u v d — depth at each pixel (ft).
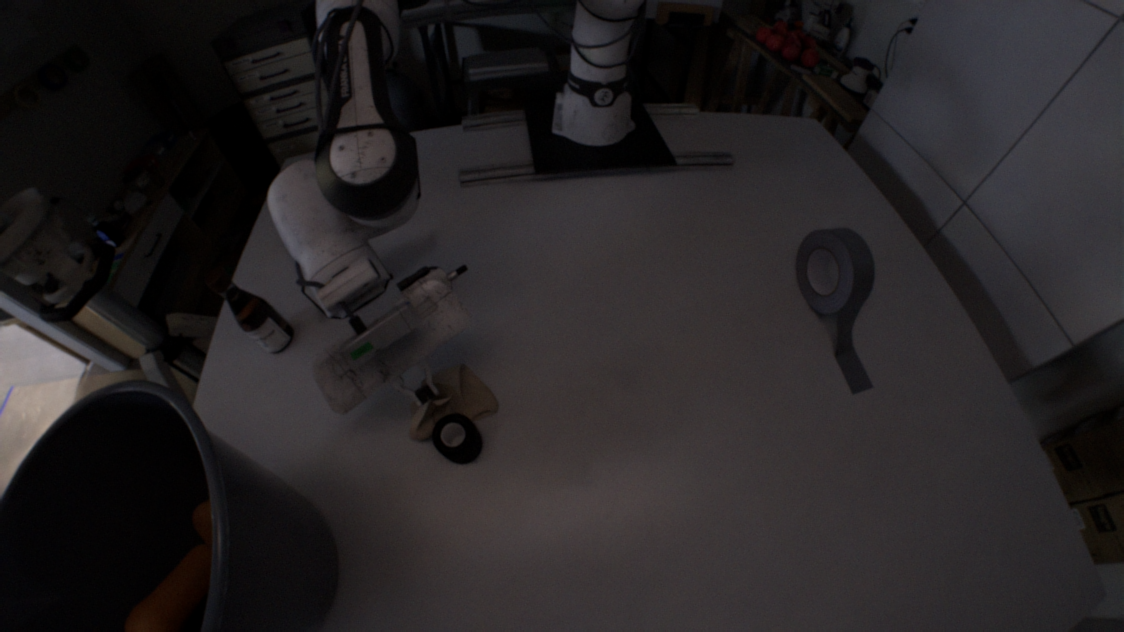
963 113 2.162
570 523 1.482
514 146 2.794
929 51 2.278
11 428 3.848
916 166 2.744
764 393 1.769
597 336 1.944
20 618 0.519
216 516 0.660
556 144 2.607
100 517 0.864
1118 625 1.707
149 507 1.047
